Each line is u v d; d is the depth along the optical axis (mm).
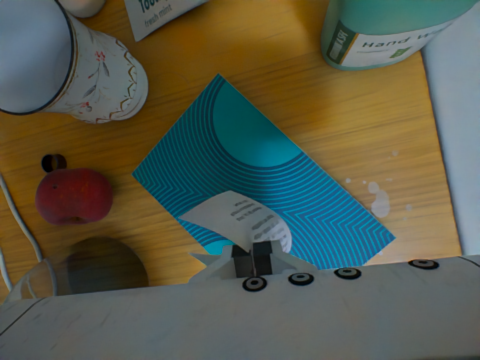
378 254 236
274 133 230
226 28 246
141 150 273
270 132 231
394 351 58
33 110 172
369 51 179
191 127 244
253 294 83
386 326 64
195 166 247
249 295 83
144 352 67
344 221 225
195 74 255
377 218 234
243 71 246
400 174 227
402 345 59
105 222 288
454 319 63
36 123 295
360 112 230
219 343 67
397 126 225
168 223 273
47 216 234
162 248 277
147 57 263
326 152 238
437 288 74
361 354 58
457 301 69
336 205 225
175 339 70
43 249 307
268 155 233
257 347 64
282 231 172
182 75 258
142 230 280
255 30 241
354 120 231
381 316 67
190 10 251
